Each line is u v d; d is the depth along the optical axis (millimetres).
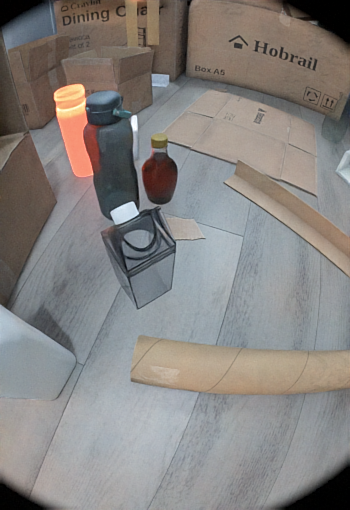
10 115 311
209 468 261
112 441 286
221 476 251
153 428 300
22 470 235
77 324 385
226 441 285
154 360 296
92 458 267
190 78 988
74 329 381
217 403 320
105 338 375
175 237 473
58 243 470
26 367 217
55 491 222
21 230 415
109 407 316
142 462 268
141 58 583
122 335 378
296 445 267
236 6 594
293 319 388
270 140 667
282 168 593
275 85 874
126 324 388
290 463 250
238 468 257
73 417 303
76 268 441
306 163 615
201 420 306
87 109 295
